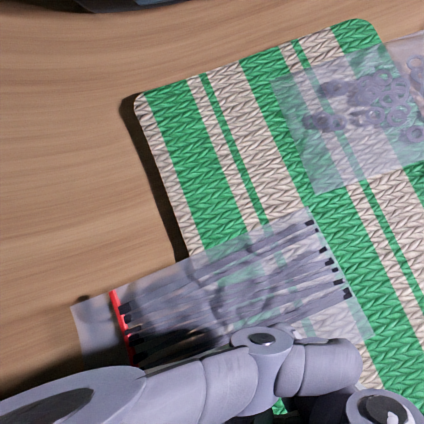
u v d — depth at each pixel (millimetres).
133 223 156
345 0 170
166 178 155
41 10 174
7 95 168
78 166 162
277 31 169
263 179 152
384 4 169
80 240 156
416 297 140
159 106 162
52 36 172
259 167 153
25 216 159
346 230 146
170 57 170
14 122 166
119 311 143
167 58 170
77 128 165
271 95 159
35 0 174
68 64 170
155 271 152
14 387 147
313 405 82
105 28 173
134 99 167
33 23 173
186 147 157
